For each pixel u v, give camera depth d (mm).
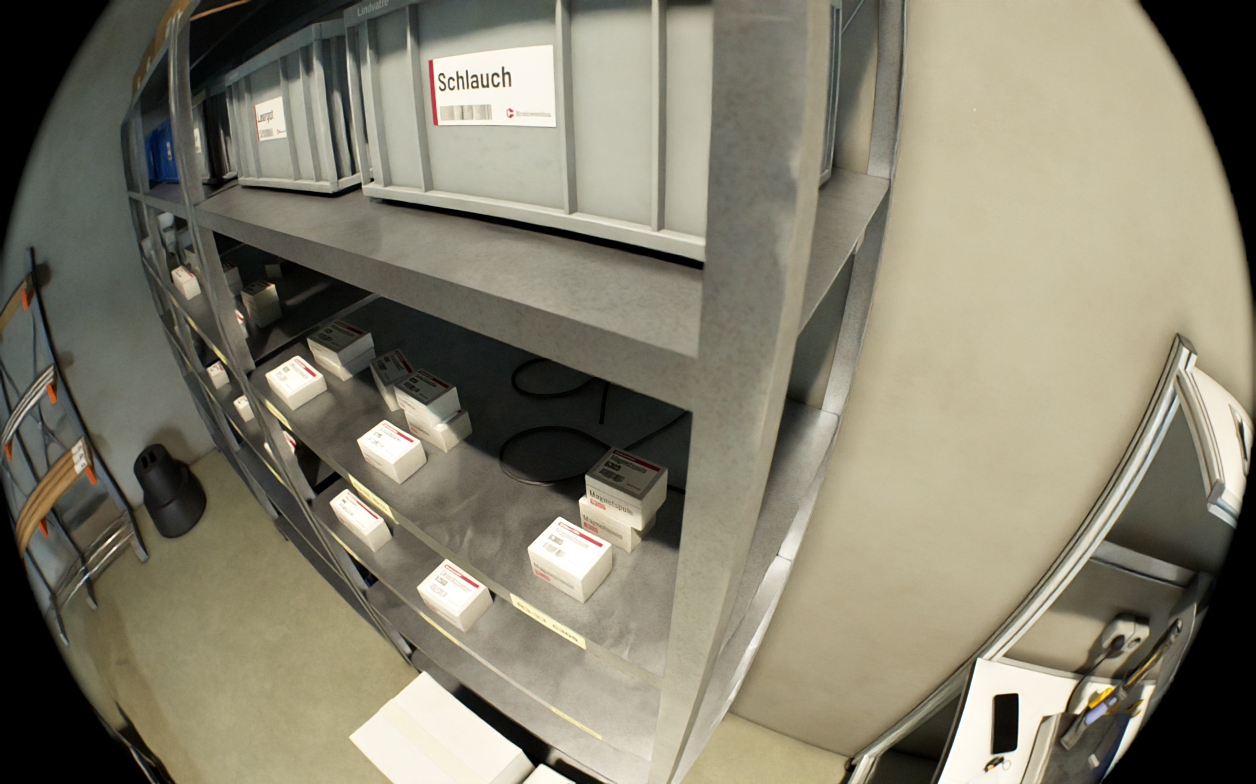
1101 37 294
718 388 248
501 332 324
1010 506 672
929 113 510
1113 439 516
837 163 612
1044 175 454
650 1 263
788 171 180
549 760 1299
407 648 1569
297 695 1457
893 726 1093
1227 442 236
